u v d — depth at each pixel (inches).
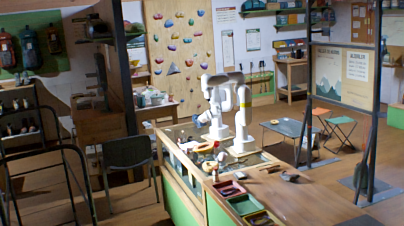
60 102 233.58
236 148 98.91
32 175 184.24
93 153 183.20
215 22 261.34
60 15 222.06
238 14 266.62
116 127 160.64
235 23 267.28
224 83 91.47
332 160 172.83
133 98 159.50
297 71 296.80
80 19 227.13
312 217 65.88
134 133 162.26
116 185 166.22
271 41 281.75
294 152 170.97
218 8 259.74
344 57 135.57
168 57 250.40
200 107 267.45
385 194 137.41
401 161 164.84
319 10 292.29
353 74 132.60
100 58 209.98
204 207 87.15
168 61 251.01
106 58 200.52
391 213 124.82
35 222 138.69
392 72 247.73
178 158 102.92
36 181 176.60
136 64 159.76
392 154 173.43
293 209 69.18
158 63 247.88
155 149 176.01
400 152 174.78
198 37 255.31
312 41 151.96
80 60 232.68
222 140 108.98
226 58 269.68
